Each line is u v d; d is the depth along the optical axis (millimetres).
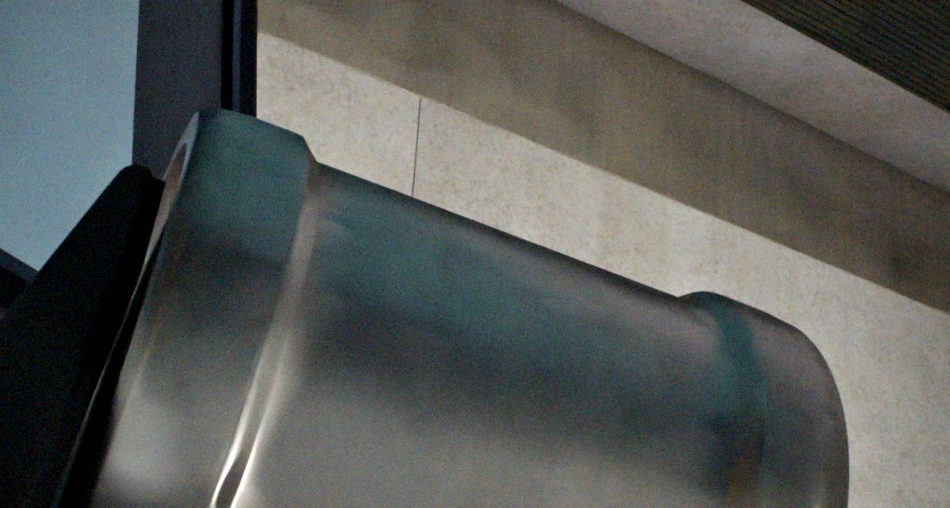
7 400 82
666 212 2409
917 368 2719
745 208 2525
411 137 2128
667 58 2497
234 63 234
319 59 2063
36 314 90
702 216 2459
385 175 2084
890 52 2436
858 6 2312
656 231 2384
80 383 87
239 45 237
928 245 2828
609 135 2368
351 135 2065
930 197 2870
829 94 2586
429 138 2148
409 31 2169
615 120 2384
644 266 2349
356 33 2109
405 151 2115
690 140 2482
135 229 102
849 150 2745
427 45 2183
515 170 2233
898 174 2823
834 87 2562
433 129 2156
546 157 2278
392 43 2144
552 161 2283
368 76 2108
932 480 2669
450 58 2204
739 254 2492
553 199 2265
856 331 2634
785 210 2589
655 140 2430
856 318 2643
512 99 2260
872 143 2742
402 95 2136
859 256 2686
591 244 2291
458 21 2232
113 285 95
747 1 2322
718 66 2524
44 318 90
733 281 2467
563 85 2332
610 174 2352
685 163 2460
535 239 2224
